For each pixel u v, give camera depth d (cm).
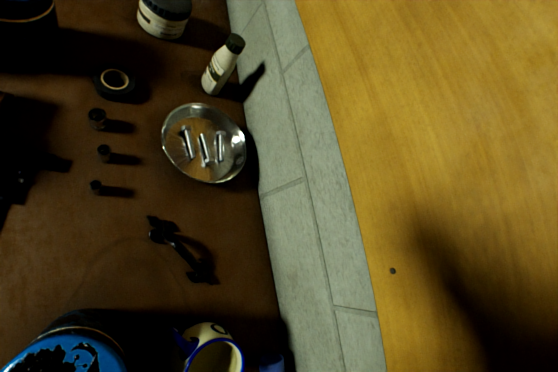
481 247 15.0
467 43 14.6
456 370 15.8
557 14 10.1
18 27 18.0
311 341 33.5
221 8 51.4
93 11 30.7
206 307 31.9
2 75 21.4
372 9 20.9
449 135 16.7
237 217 39.4
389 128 20.9
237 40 32.9
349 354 27.6
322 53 27.0
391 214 21.2
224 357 29.0
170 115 32.0
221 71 36.5
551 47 10.5
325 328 31.1
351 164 24.7
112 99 30.0
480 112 14.7
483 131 14.6
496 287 14.0
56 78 25.8
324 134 30.1
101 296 24.1
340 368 28.8
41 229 21.8
